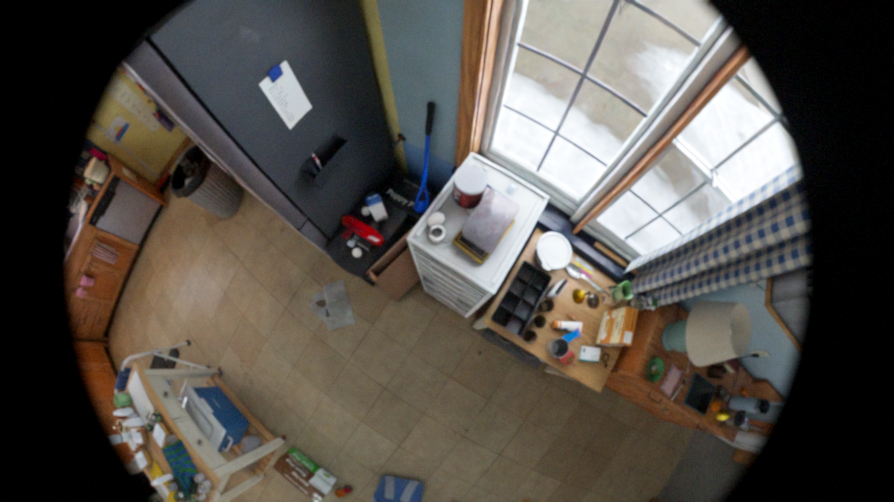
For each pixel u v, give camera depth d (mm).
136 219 1798
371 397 1716
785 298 355
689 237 627
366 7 652
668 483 1366
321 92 787
